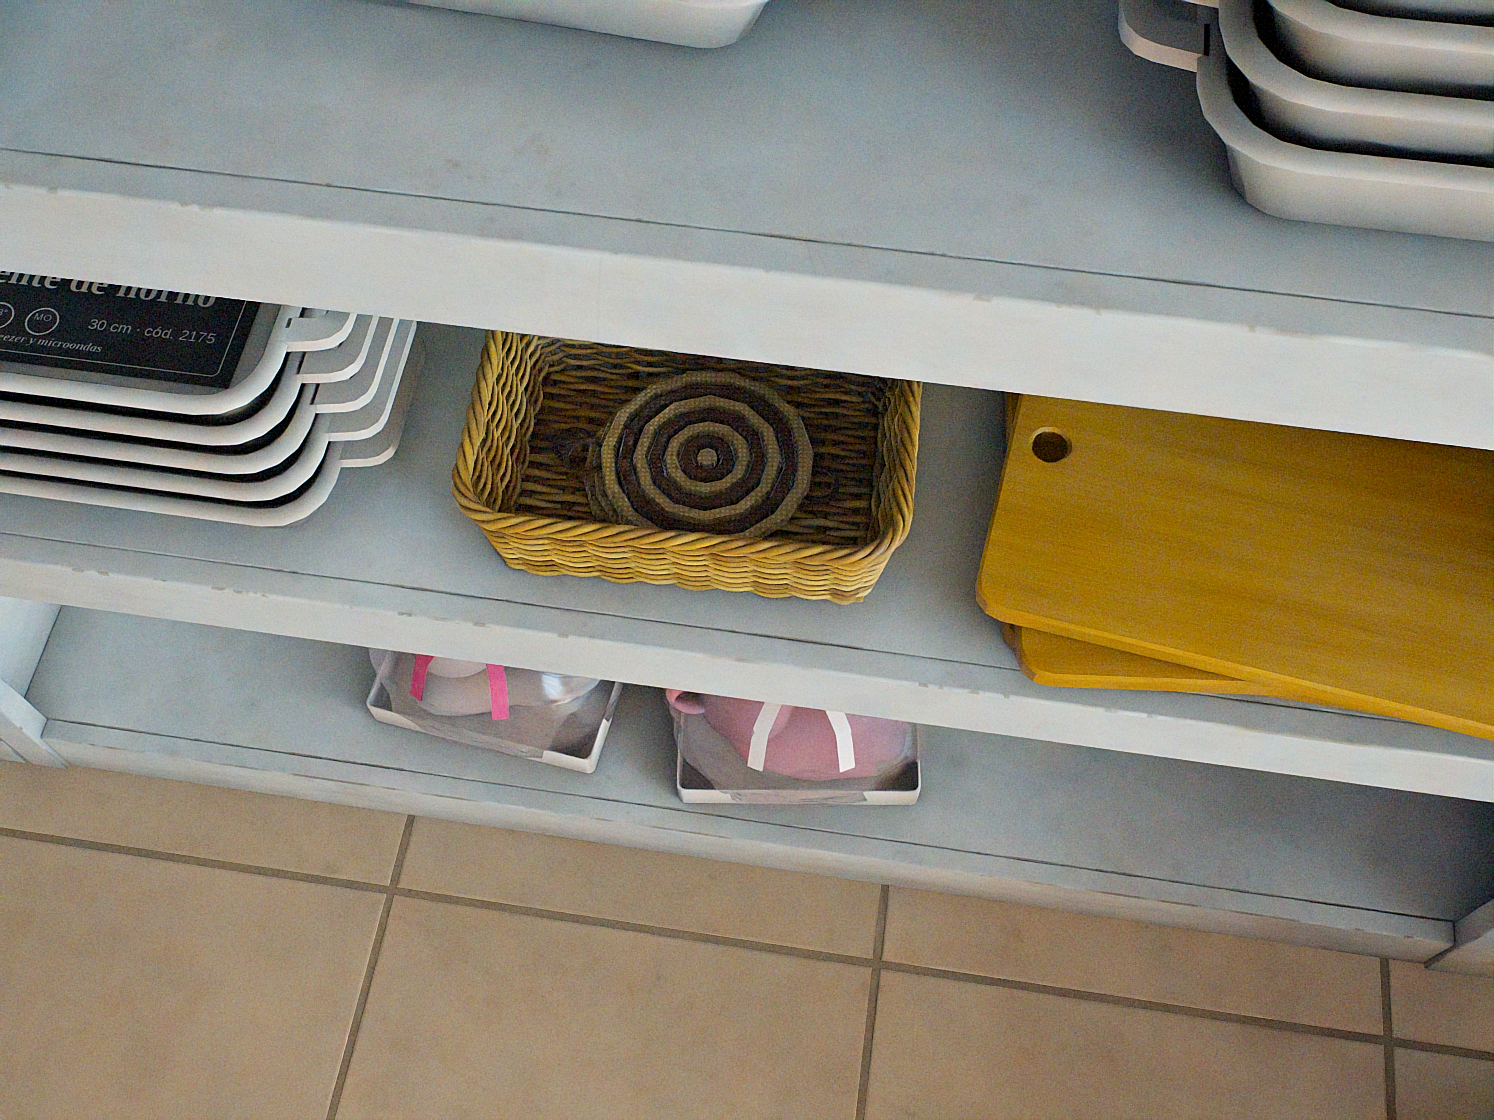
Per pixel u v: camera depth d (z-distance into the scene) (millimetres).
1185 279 554
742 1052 1162
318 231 576
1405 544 852
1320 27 454
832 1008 1177
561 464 930
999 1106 1142
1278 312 546
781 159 584
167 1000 1185
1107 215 569
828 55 610
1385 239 562
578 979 1190
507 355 897
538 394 950
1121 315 548
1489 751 840
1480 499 866
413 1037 1169
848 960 1196
